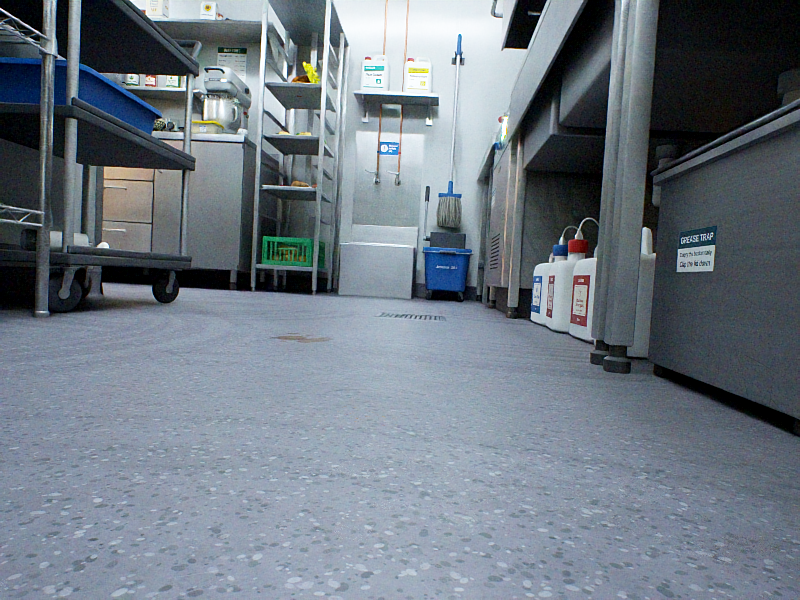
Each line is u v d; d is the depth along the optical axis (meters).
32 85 1.366
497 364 0.929
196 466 0.378
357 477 0.375
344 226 3.931
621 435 0.523
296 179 3.935
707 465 0.446
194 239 3.214
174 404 0.541
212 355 0.851
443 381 0.746
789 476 0.430
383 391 0.659
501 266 2.233
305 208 3.686
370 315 1.888
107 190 3.230
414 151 3.878
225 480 0.356
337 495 0.343
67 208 1.321
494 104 3.839
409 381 0.732
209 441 0.434
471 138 3.857
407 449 0.442
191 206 3.207
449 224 3.758
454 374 0.806
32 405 0.508
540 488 0.374
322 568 0.257
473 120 3.851
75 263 1.333
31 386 0.581
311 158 3.670
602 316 0.986
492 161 3.289
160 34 1.664
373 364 0.854
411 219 3.900
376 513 0.320
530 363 0.964
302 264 3.268
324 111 3.182
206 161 3.191
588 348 1.255
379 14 3.855
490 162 3.264
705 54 1.007
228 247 3.205
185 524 0.293
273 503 0.326
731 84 1.143
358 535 0.292
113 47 1.715
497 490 0.366
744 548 0.303
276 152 3.934
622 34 0.964
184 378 0.667
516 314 2.169
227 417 0.506
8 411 0.484
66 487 0.331
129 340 0.960
